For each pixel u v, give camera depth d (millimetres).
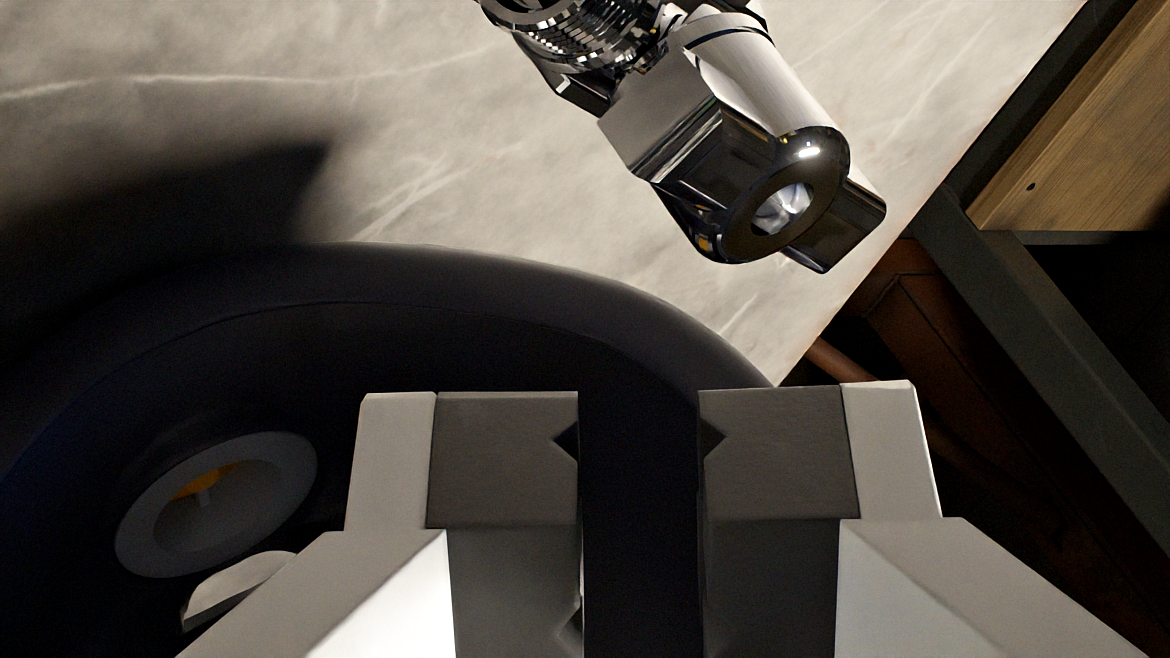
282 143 270
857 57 322
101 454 275
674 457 283
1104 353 1884
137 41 244
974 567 141
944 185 1947
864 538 145
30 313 269
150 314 268
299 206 280
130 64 246
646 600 287
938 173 360
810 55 315
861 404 157
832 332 2454
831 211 225
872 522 146
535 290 271
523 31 214
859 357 2535
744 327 365
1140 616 2134
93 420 273
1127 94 1875
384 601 142
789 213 222
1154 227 2103
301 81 263
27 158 249
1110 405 1839
